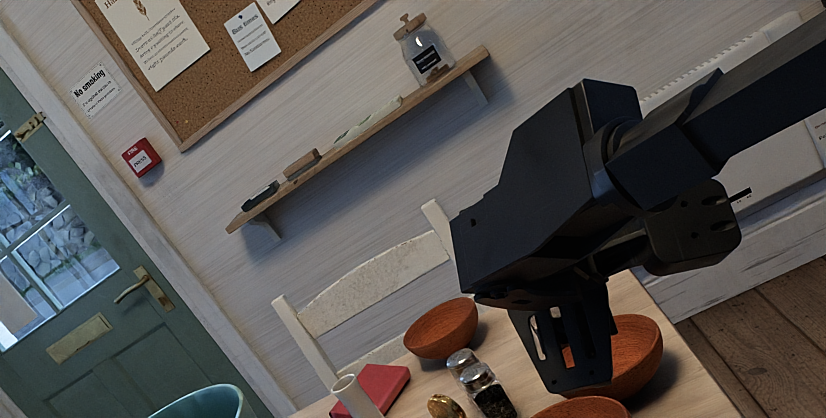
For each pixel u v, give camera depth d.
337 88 1.984
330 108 2.012
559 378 0.466
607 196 0.301
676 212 0.405
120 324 2.487
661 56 1.792
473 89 1.889
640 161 0.281
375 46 1.916
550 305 0.426
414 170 2.043
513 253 0.353
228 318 2.368
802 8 1.690
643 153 0.278
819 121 1.720
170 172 2.195
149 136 2.156
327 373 1.371
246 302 2.345
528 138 0.342
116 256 2.368
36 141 2.240
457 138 1.980
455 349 0.997
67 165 2.256
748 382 1.698
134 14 1.990
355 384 0.844
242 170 2.146
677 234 0.402
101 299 2.456
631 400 0.705
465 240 0.389
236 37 1.962
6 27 2.084
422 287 2.198
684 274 2.001
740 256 1.949
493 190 0.367
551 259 0.355
